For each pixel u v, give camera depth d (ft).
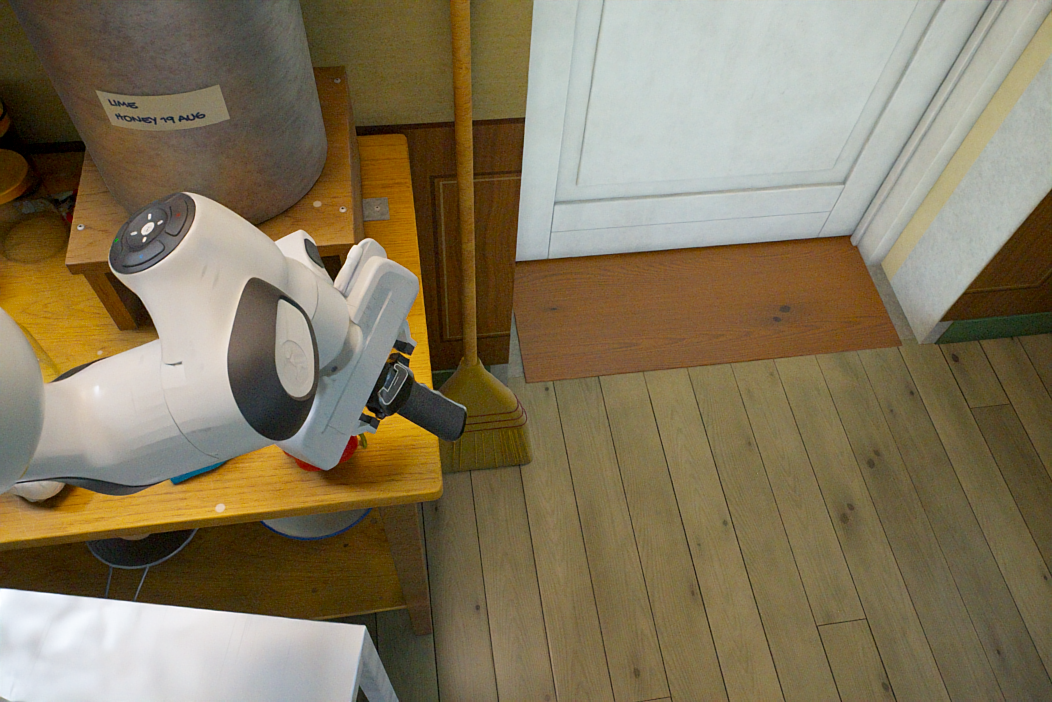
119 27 2.206
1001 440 6.345
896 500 6.013
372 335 2.435
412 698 5.075
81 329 3.277
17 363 1.132
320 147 3.052
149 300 1.722
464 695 5.104
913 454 6.227
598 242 6.861
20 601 2.836
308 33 3.485
